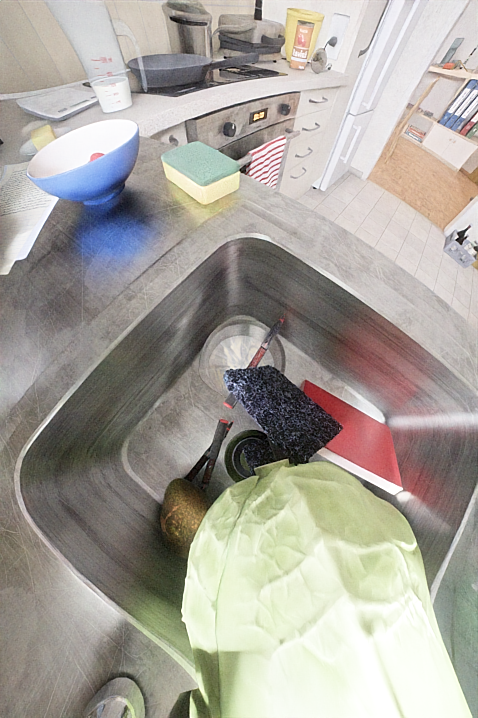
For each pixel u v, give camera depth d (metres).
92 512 0.184
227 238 0.217
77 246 0.206
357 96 0.863
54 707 0.091
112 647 0.098
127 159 0.186
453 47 1.677
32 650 0.096
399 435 0.299
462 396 0.197
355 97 0.875
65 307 0.183
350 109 0.964
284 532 0.095
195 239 0.211
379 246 1.468
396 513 0.114
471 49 1.717
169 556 0.200
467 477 0.166
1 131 0.322
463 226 1.431
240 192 0.245
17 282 0.189
